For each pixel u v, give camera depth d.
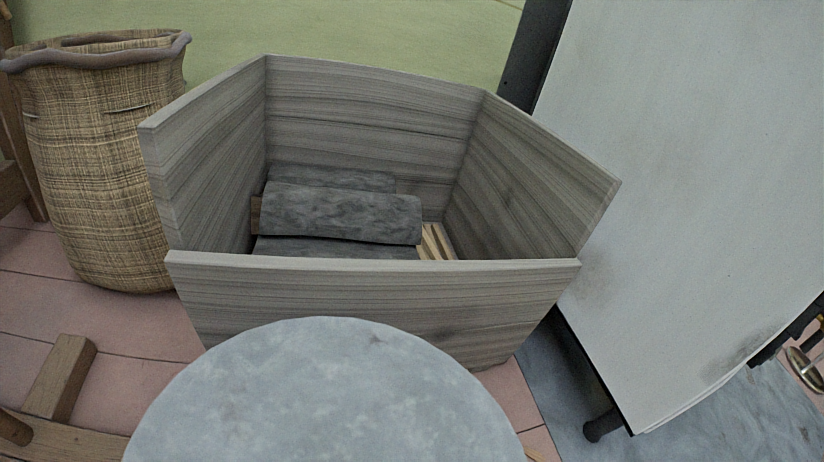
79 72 0.224
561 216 0.388
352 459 0.146
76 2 0.338
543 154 0.430
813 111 0.150
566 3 0.573
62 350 0.273
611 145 0.415
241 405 0.157
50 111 0.229
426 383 0.206
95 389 0.284
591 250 0.447
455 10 0.553
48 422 0.196
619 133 0.400
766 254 0.199
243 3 0.458
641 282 0.352
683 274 0.293
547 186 0.419
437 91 0.589
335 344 0.217
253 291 0.264
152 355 0.365
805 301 0.155
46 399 0.214
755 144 0.212
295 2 0.483
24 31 0.315
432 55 0.603
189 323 0.433
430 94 0.590
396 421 0.174
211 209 0.305
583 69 0.465
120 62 0.249
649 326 0.330
